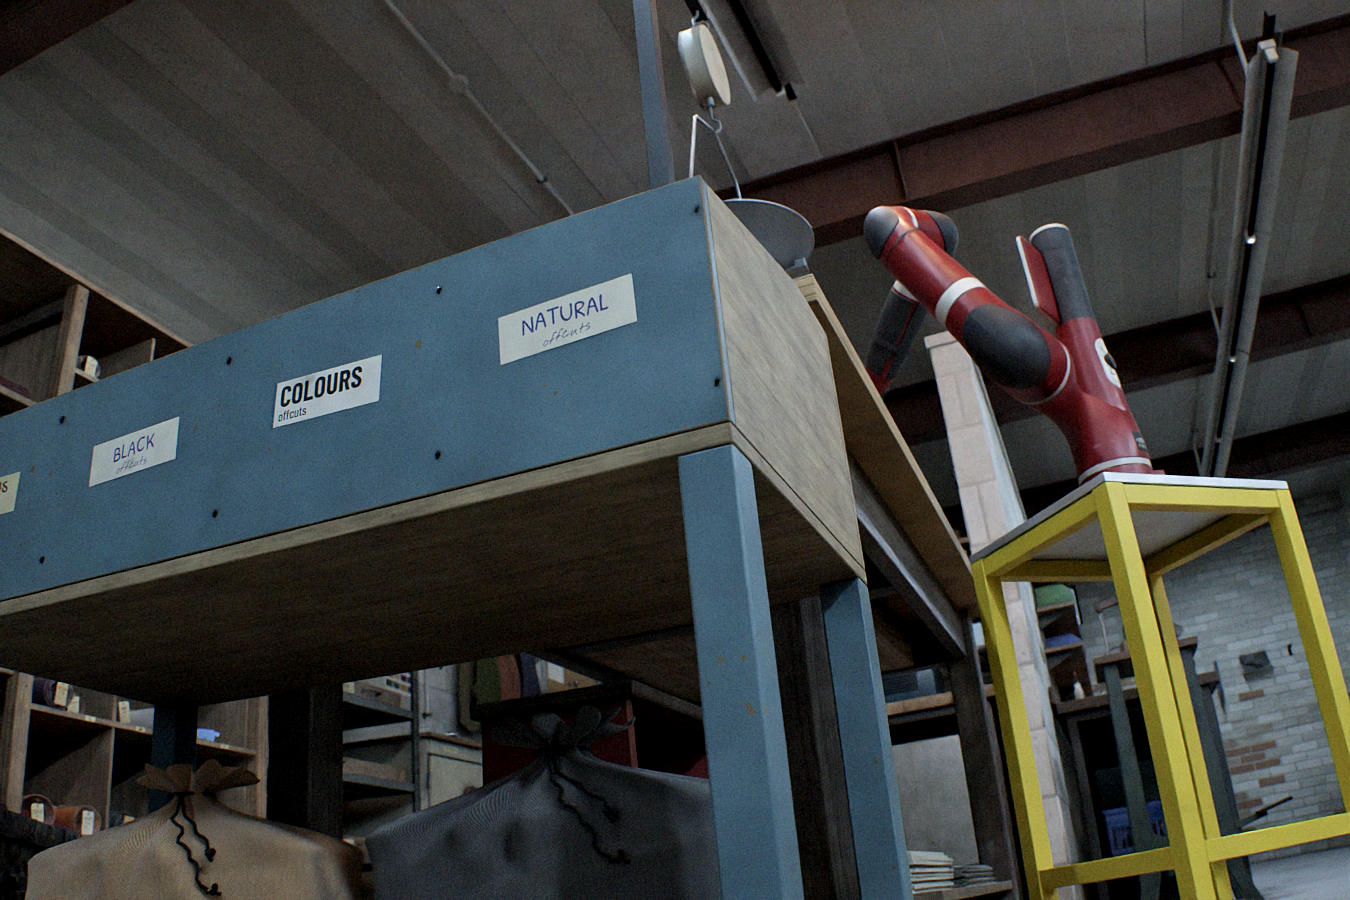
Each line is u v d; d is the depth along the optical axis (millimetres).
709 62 1853
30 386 2848
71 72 3570
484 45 3734
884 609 2339
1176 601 9501
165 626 983
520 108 4051
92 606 915
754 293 886
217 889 891
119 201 4236
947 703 3749
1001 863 2321
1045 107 4282
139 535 890
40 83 3589
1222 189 4904
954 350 4213
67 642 1011
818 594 1066
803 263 1671
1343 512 9205
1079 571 2036
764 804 623
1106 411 1949
